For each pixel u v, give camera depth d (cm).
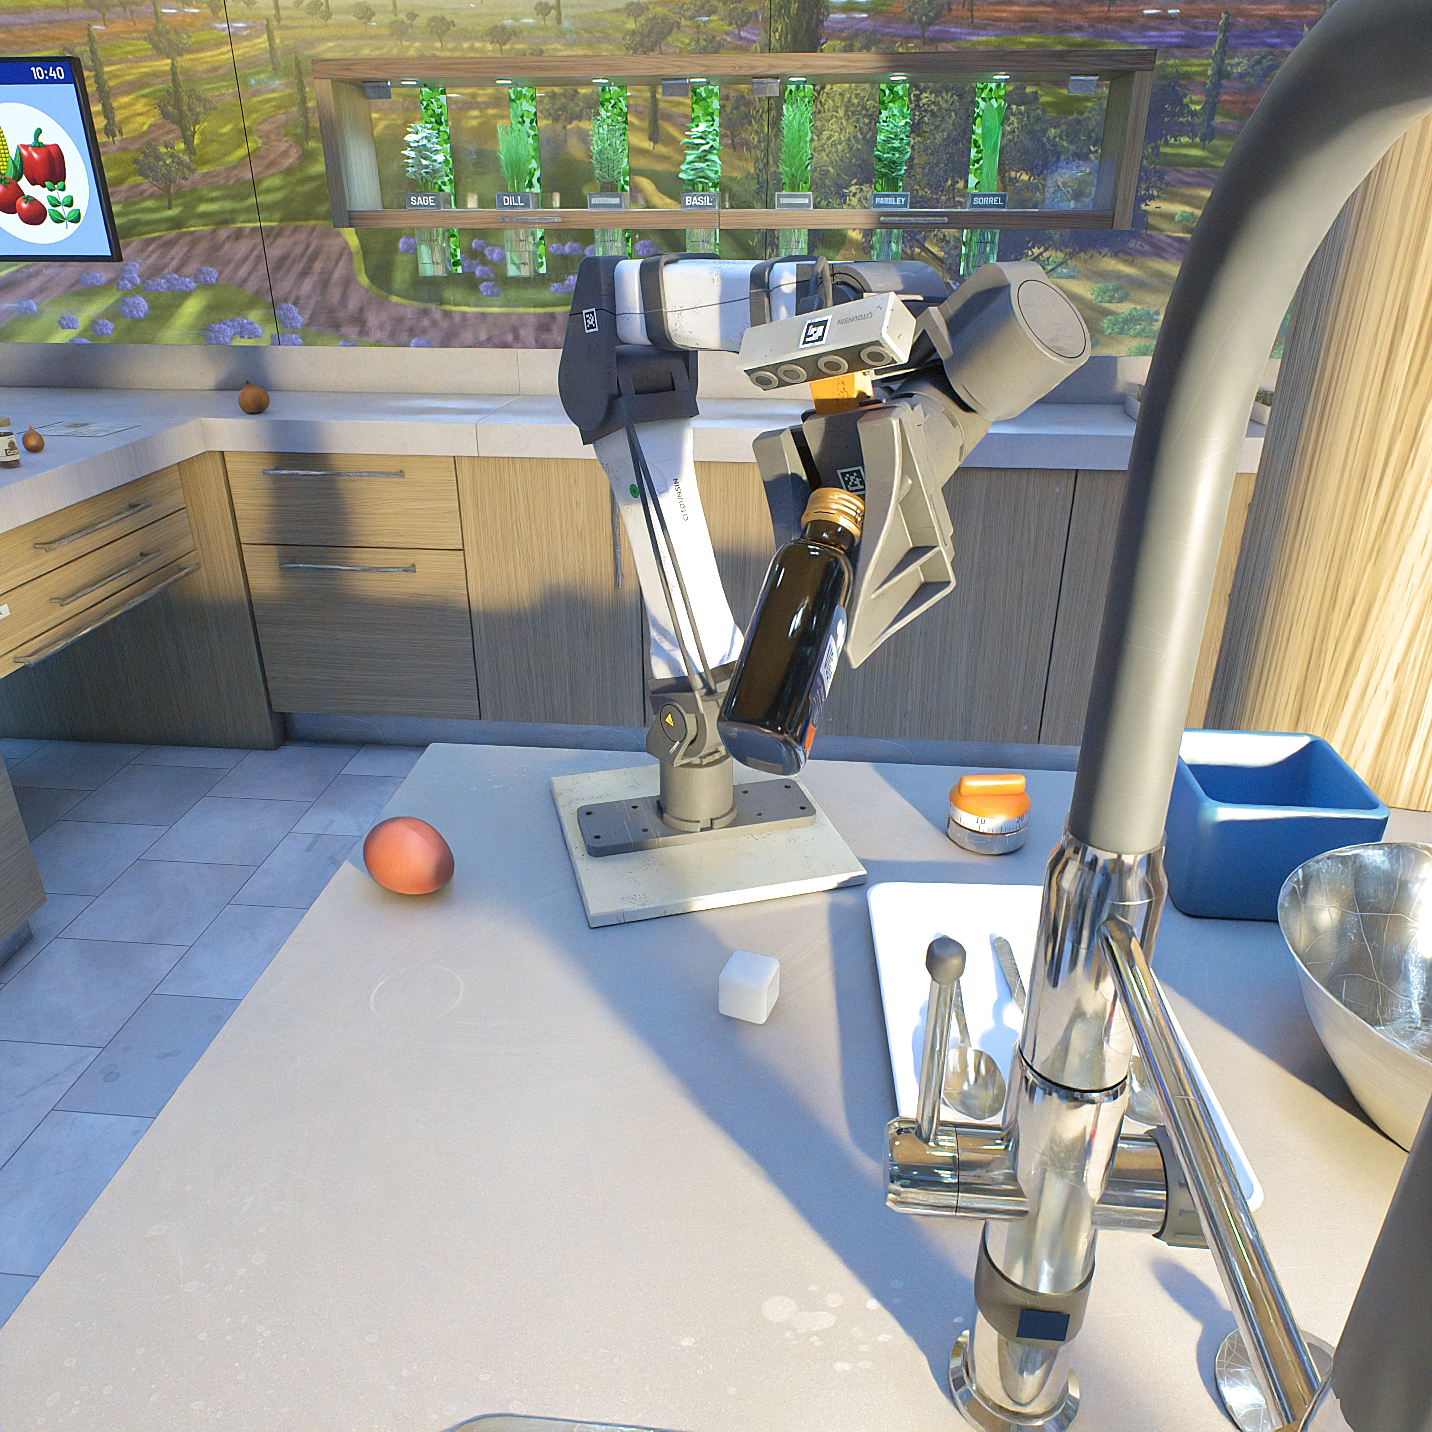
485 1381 50.7
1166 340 29.8
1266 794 92.2
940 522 57.0
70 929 230.3
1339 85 20.8
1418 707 95.1
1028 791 101.4
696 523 84.1
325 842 261.6
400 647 287.6
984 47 252.2
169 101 273.9
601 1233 58.0
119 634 294.2
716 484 260.8
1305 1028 72.4
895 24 251.9
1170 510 31.6
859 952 79.7
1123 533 33.0
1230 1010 74.0
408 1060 69.7
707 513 264.1
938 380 61.4
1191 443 30.6
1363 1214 59.1
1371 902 72.7
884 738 292.3
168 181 282.0
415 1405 49.7
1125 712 34.5
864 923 82.9
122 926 231.3
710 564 85.0
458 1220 58.8
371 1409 49.6
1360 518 93.0
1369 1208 59.5
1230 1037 71.6
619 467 83.4
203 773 293.1
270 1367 51.4
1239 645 107.8
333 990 75.9
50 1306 54.2
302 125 273.3
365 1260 56.5
